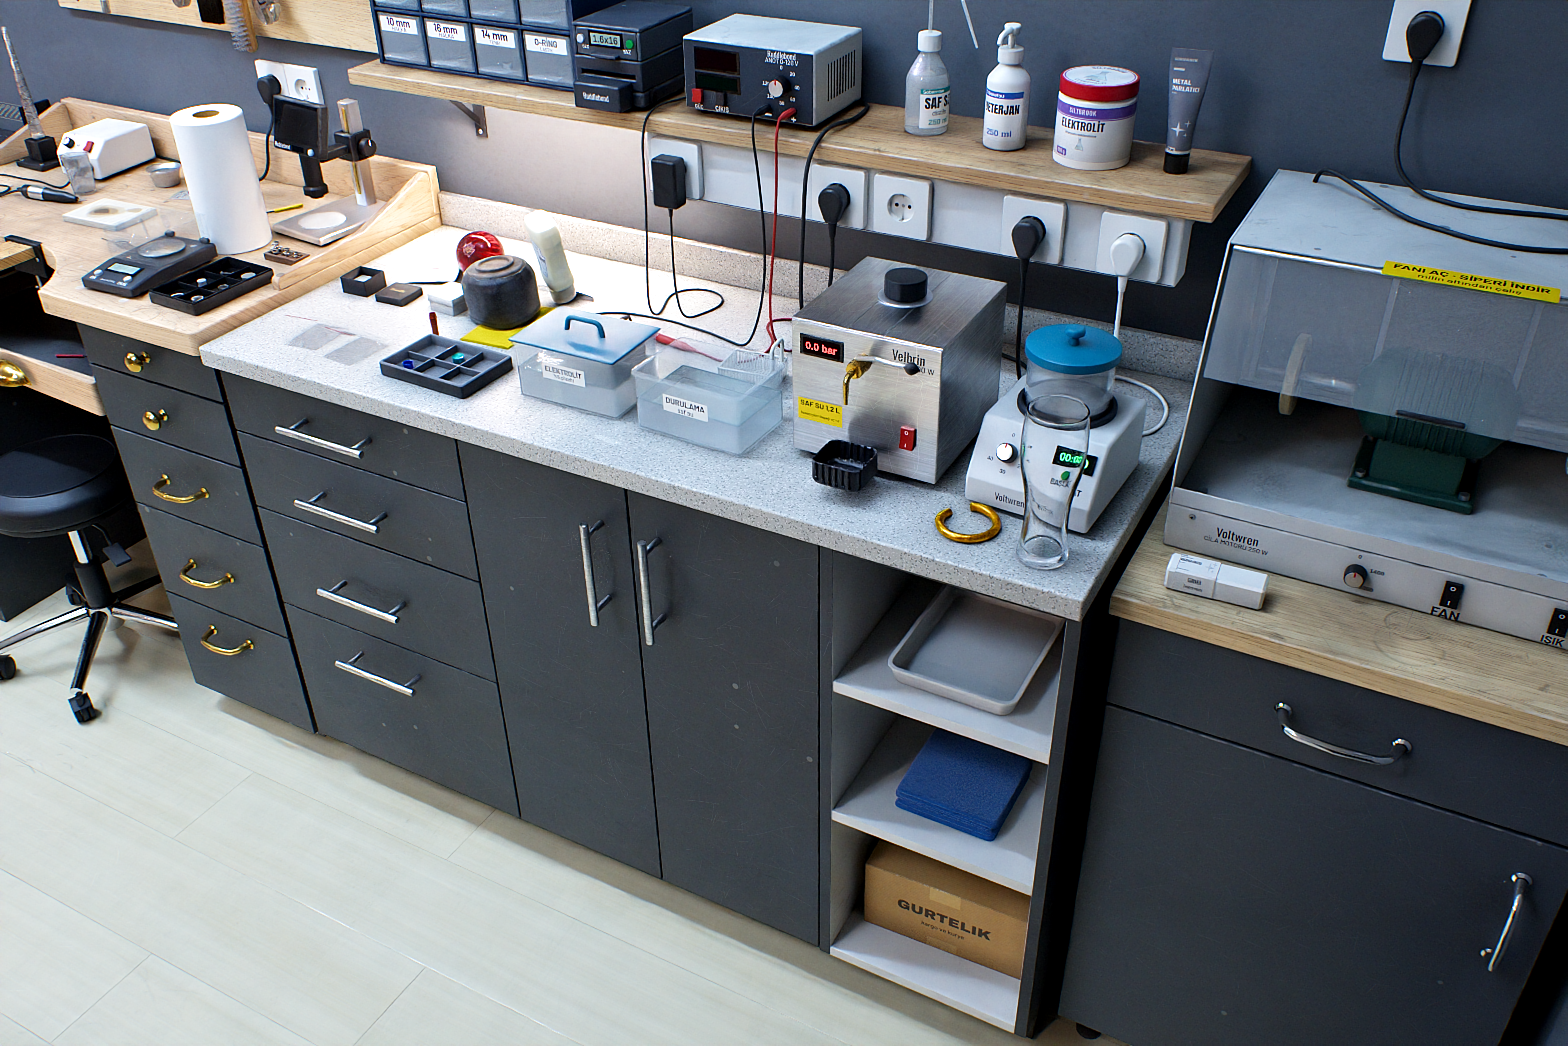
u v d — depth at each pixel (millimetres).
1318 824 1600
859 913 2124
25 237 2394
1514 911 1481
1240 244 1507
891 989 2132
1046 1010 2095
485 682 2168
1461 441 1540
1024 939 1964
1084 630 1554
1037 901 1795
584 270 2281
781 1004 2112
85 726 2680
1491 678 1428
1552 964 1702
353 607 2166
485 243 2207
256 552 2327
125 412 2308
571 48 2002
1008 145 1774
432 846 2399
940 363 1579
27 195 2551
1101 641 1671
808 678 1796
